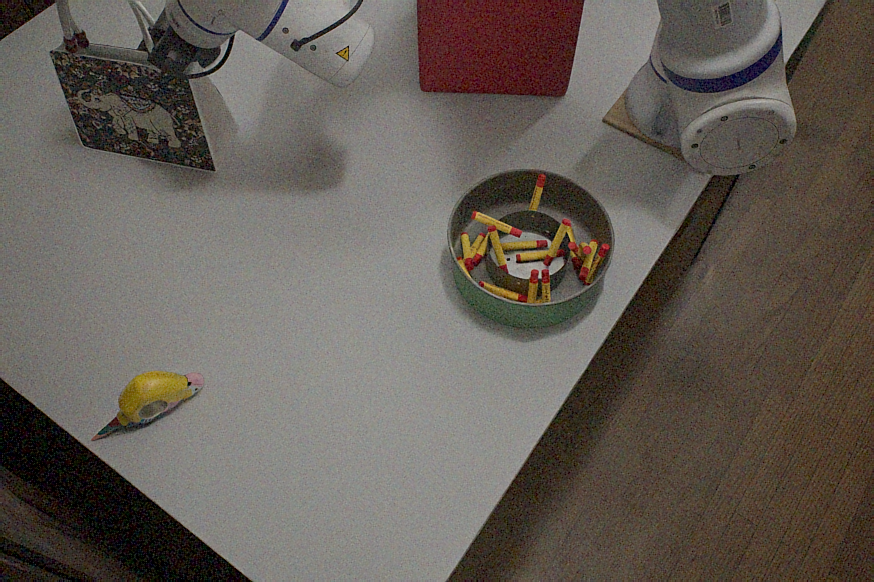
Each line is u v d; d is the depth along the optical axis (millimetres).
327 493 1015
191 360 1117
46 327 1145
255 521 996
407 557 973
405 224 1244
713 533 1699
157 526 1705
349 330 1143
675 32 960
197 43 1028
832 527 1706
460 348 1127
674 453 1794
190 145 1262
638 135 1332
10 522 690
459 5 1223
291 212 1256
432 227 1241
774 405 1857
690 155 1089
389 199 1271
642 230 1238
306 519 998
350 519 998
